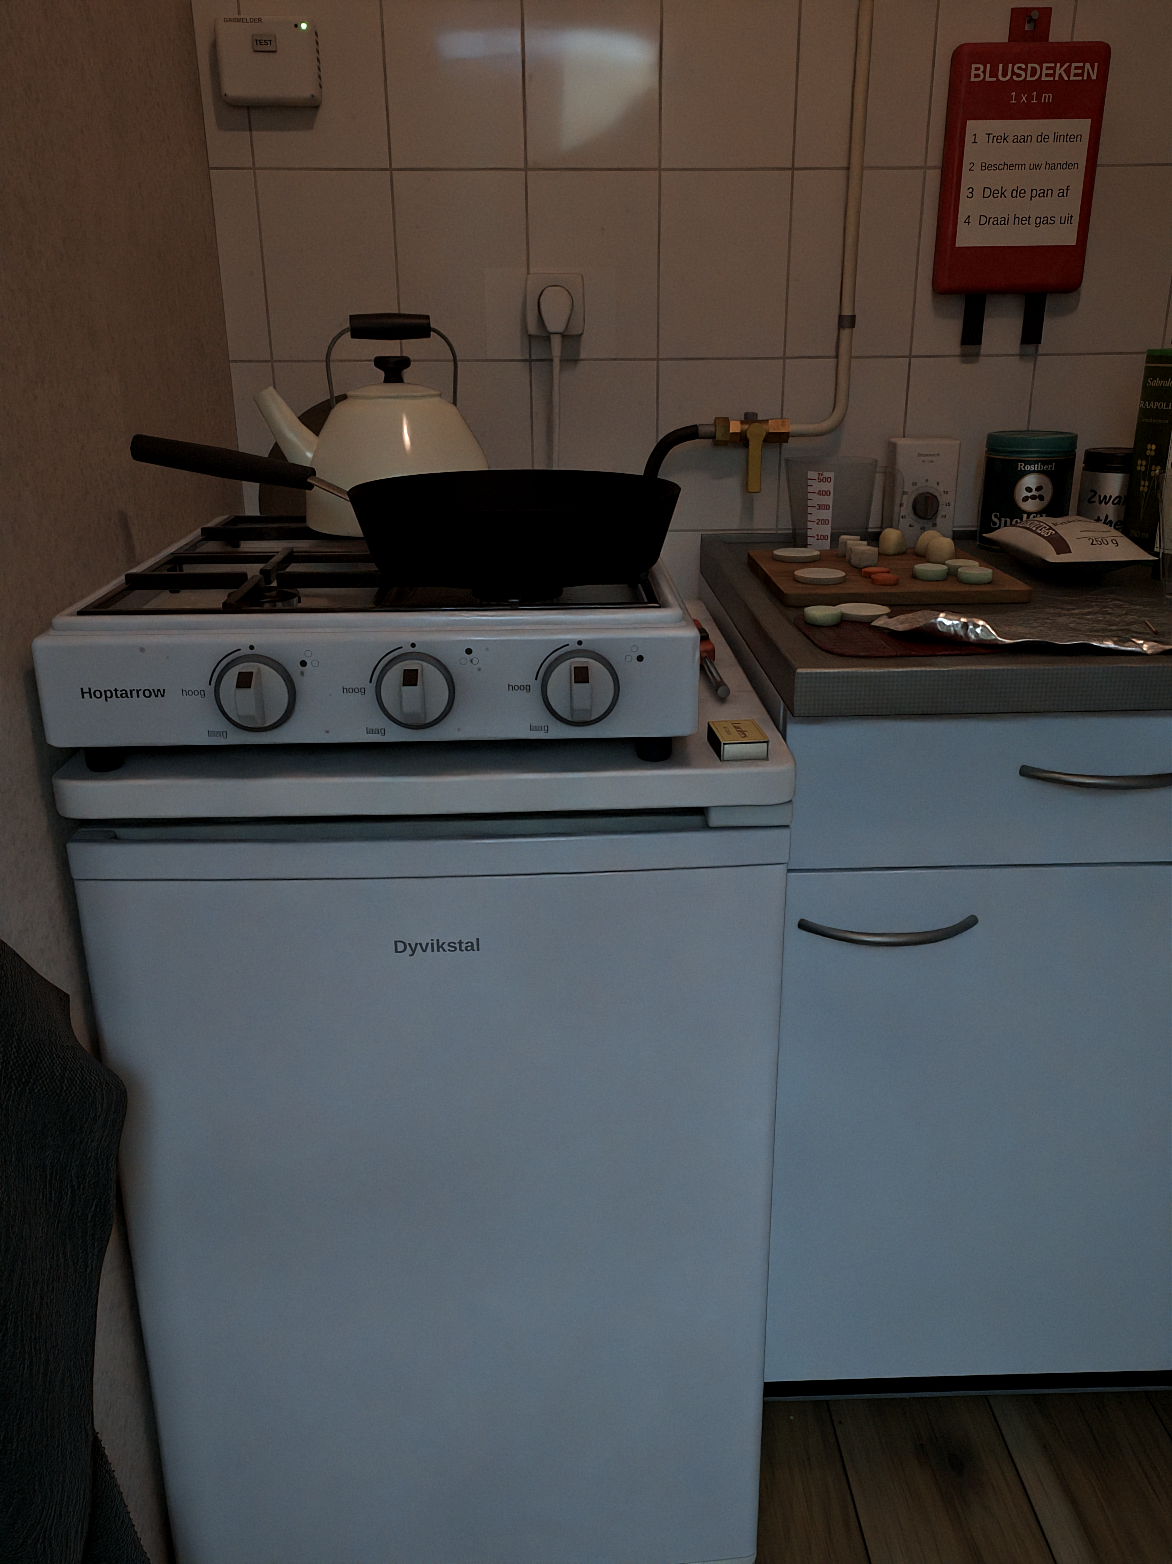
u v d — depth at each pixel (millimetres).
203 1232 1061
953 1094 1181
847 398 1514
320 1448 1138
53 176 980
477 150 1442
